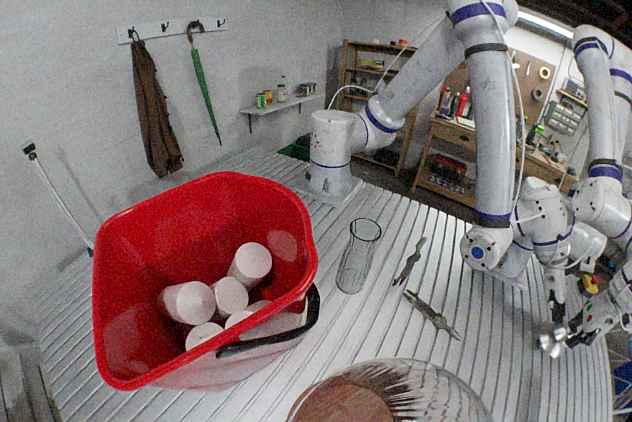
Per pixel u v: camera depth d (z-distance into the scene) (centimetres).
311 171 81.4
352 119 66.9
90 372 30.7
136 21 65.6
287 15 141.7
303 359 41.2
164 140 100.1
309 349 42.9
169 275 41.2
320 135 69.1
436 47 41.0
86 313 41.9
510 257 50.6
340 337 45.0
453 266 58.9
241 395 34.6
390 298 52.2
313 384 38.0
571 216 35.4
